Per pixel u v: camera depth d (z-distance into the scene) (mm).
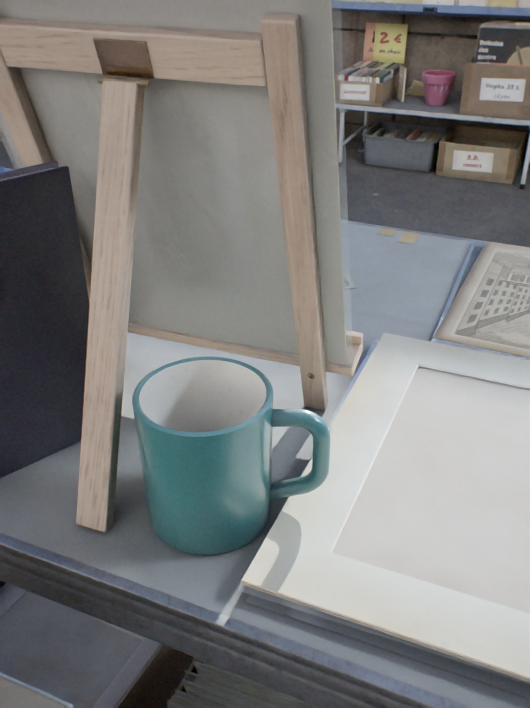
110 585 431
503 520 458
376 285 762
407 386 580
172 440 401
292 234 454
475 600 403
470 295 732
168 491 424
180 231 502
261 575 419
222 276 520
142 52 397
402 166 3396
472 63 2989
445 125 3602
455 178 3292
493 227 2798
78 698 1026
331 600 404
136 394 429
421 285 761
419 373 599
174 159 458
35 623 1132
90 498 460
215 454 404
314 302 491
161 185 477
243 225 478
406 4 3163
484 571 424
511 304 715
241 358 642
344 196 3105
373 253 831
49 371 501
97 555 450
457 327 677
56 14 413
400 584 413
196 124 433
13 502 490
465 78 3026
